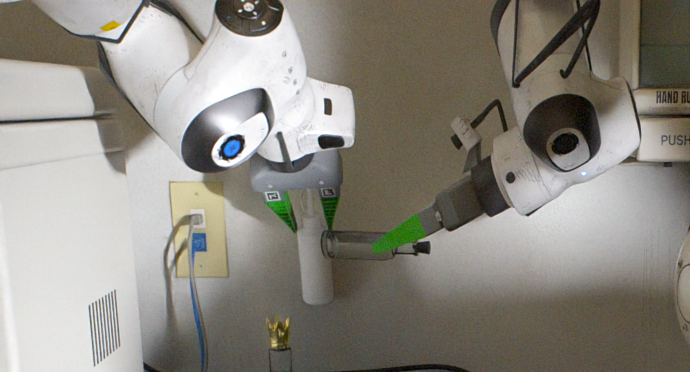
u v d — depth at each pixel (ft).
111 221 4.200
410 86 4.849
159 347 4.905
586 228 5.079
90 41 4.641
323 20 4.749
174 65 3.724
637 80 4.645
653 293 5.184
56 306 3.583
